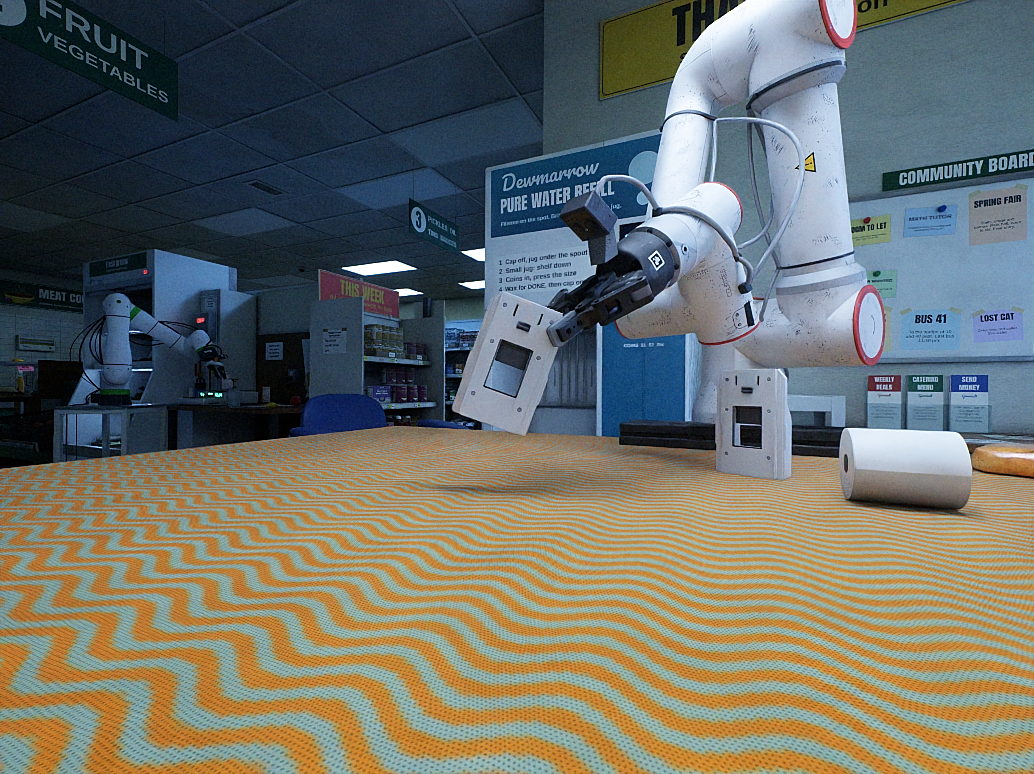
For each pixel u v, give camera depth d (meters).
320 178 4.682
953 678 0.175
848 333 0.658
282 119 3.654
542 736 0.144
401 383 3.505
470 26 2.703
